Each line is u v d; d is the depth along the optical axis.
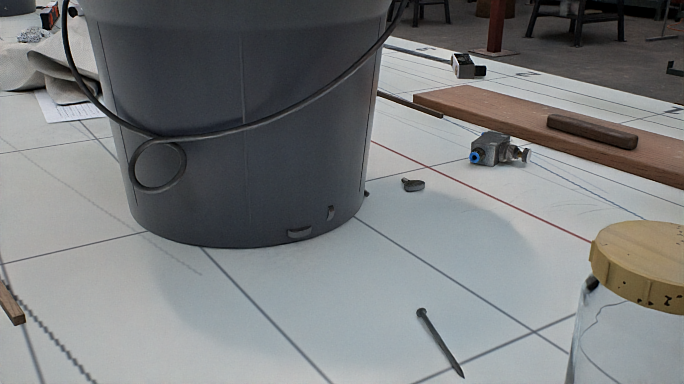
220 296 0.498
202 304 0.488
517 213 0.647
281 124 0.524
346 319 0.471
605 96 1.090
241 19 0.476
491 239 0.593
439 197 0.682
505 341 0.449
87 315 0.472
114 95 0.548
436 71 1.257
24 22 1.781
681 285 0.284
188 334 0.452
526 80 1.194
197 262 0.547
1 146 0.817
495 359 0.430
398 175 0.740
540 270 0.541
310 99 0.501
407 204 0.664
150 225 0.590
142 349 0.436
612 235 0.327
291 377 0.411
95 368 0.417
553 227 0.618
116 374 0.412
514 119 0.892
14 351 0.432
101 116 0.938
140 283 0.515
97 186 0.699
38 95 1.044
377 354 0.434
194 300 0.492
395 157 0.796
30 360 0.424
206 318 0.470
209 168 0.533
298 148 0.540
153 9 0.475
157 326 0.461
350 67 0.504
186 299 0.494
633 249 0.313
